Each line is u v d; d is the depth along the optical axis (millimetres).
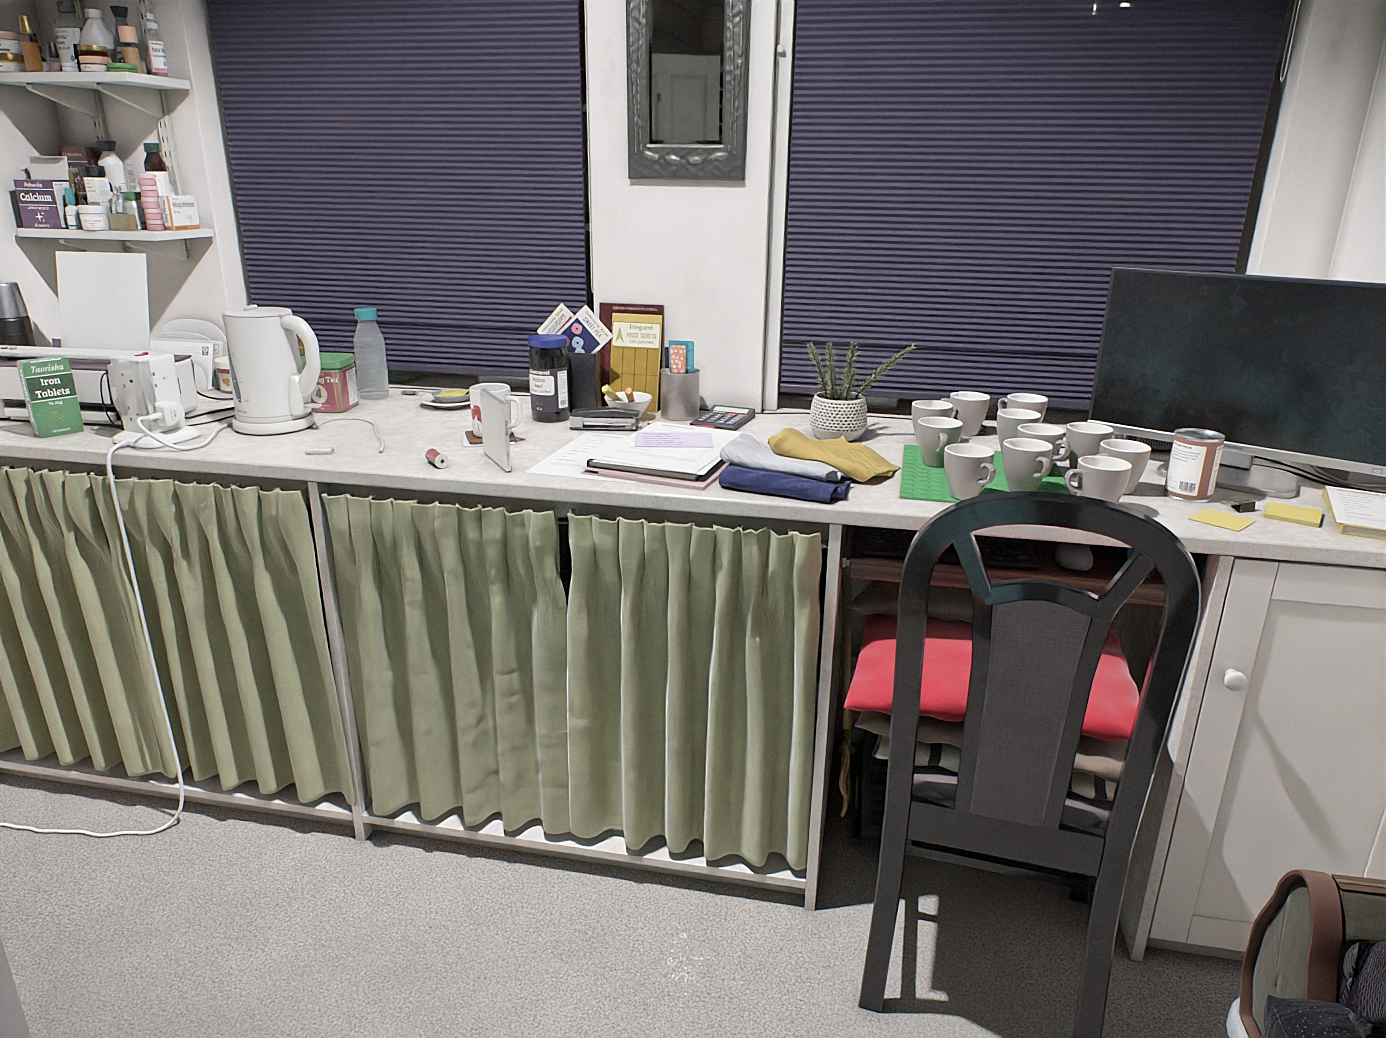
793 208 2011
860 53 1887
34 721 2068
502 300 2205
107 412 1925
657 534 1594
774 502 1550
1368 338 1524
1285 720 1509
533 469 1699
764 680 1667
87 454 1783
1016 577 1539
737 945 1731
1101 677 1480
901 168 1943
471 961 1687
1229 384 1665
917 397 2085
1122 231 1900
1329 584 1421
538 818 1959
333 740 1951
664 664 1734
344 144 2153
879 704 1460
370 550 1727
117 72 1952
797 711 1669
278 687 1871
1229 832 1594
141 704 1995
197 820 2041
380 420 2021
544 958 1696
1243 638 1474
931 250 1984
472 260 2185
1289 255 1825
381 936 1739
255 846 1965
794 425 2033
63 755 2061
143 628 1875
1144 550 1161
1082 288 1951
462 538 1688
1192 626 1189
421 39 2040
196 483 1767
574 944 1728
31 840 1972
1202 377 1689
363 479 1683
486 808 1917
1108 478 1473
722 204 2000
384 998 1608
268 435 1893
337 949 1708
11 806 2076
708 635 1690
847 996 1627
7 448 1815
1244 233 1928
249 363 1844
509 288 2193
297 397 1891
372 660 1800
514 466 1717
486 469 1697
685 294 2080
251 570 1838
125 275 2022
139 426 1749
